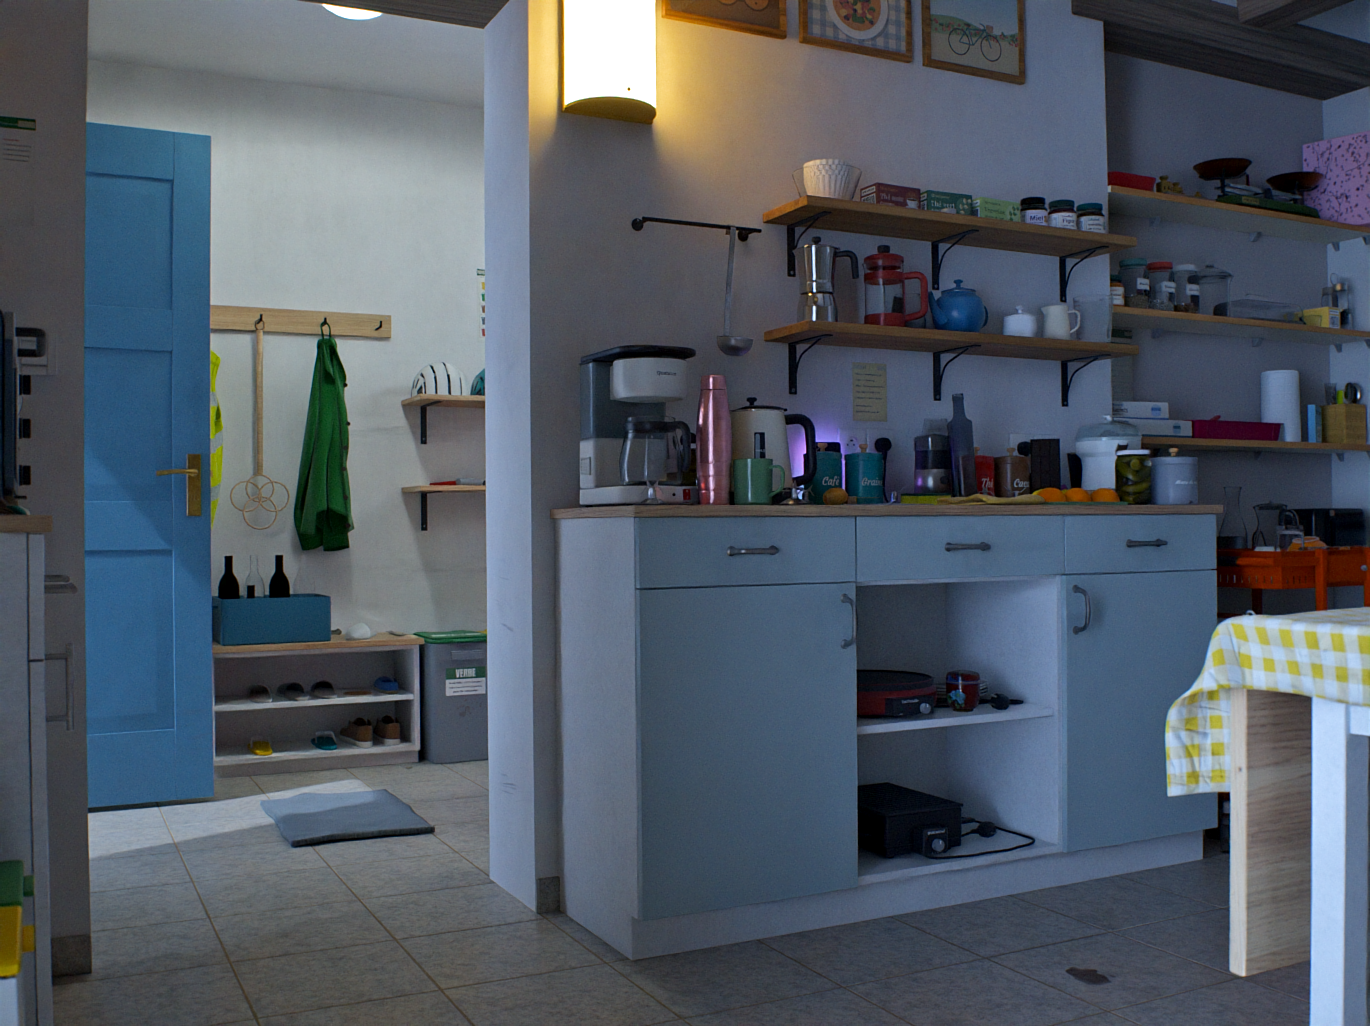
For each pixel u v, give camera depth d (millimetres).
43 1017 1613
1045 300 3606
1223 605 4159
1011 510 2953
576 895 2849
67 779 2500
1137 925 2765
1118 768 3105
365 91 5054
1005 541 2957
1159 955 2567
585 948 2672
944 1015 2274
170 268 4079
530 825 2947
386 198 5109
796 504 2751
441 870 3288
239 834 3679
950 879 2940
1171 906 2897
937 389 3429
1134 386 3995
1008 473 3354
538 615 2937
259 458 4822
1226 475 4172
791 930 2753
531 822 2941
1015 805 3177
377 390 5086
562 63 2964
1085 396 3667
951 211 3229
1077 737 3048
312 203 4981
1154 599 3163
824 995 2383
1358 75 4211
